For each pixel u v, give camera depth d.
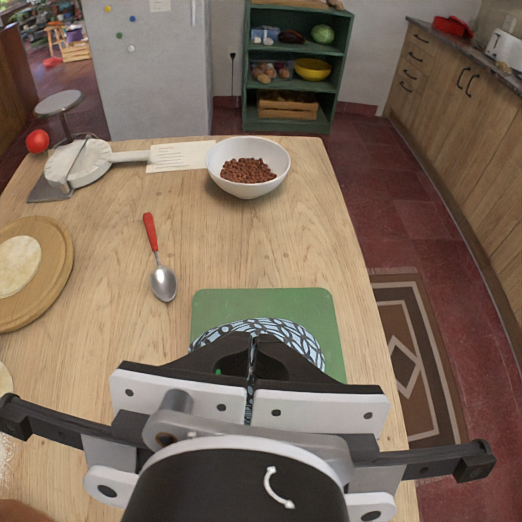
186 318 0.432
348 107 2.348
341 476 0.068
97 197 0.567
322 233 0.538
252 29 1.646
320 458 0.068
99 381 0.369
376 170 1.930
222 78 2.117
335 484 0.061
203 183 0.599
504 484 0.847
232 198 0.577
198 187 0.591
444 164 1.667
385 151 2.081
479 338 1.253
